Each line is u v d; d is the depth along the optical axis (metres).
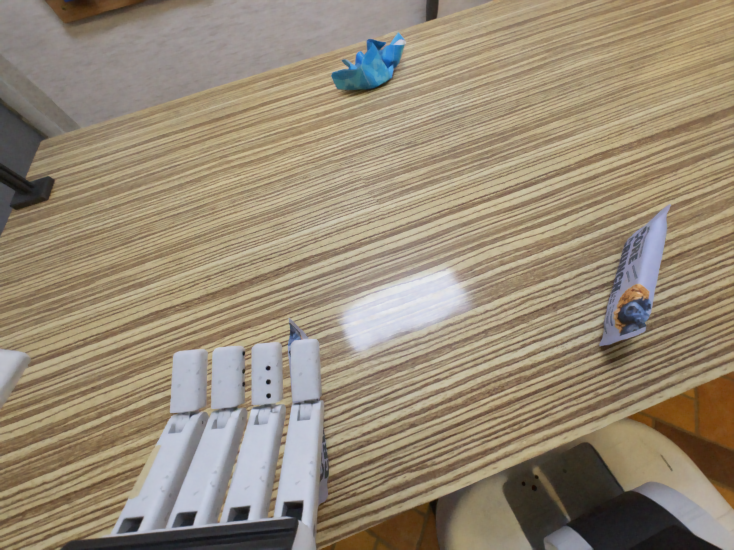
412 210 0.396
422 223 0.383
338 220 0.403
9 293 0.409
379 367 0.298
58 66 0.735
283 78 0.620
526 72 0.524
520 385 0.274
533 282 0.323
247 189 0.458
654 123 0.423
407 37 0.644
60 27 0.683
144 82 0.820
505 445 0.252
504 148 0.434
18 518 0.269
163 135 0.565
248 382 0.306
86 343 0.353
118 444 0.291
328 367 0.304
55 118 0.815
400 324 0.318
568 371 0.275
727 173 0.364
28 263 0.434
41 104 0.780
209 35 0.784
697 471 0.500
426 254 0.358
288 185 0.451
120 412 0.307
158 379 0.320
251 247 0.398
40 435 0.305
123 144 0.566
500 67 0.542
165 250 0.414
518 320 0.305
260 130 0.534
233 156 0.504
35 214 0.490
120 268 0.407
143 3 0.696
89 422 0.305
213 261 0.393
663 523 0.355
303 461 0.113
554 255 0.337
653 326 0.286
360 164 0.455
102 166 0.537
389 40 0.647
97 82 0.786
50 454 0.294
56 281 0.409
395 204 0.405
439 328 0.310
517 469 0.531
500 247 0.351
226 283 0.373
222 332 0.339
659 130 0.415
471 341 0.300
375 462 0.257
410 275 0.346
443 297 0.327
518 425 0.258
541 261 0.335
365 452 0.262
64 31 0.690
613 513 0.386
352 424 0.275
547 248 0.342
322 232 0.396
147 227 0.442
